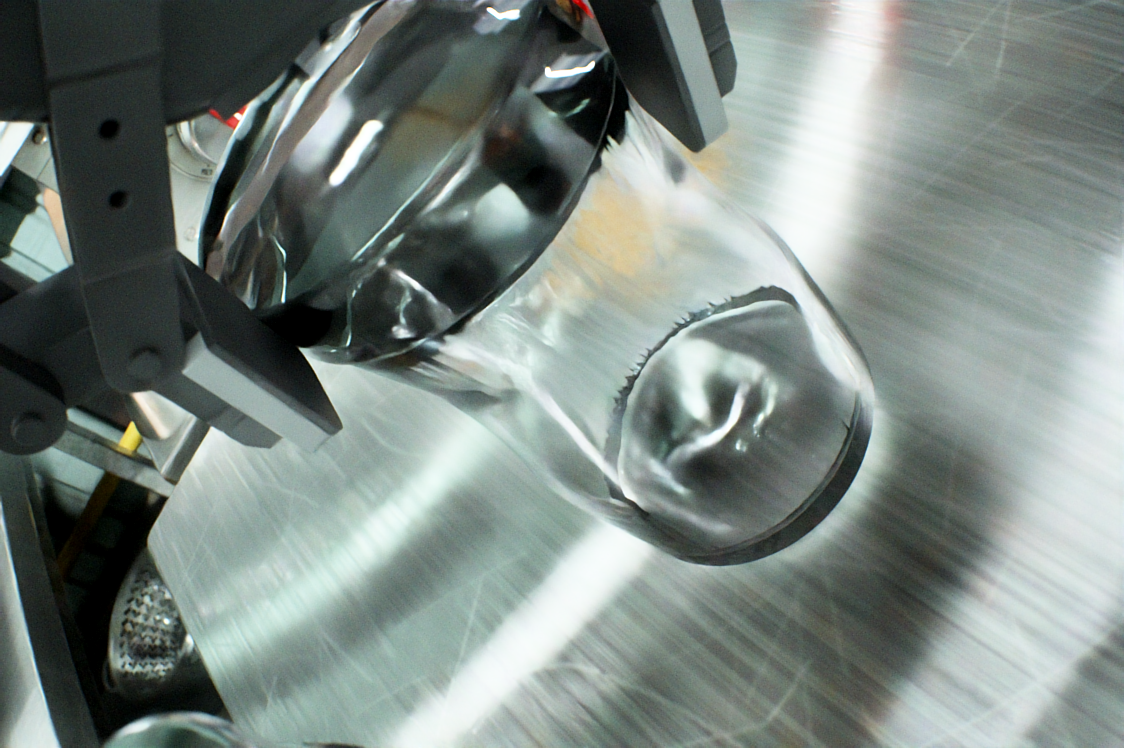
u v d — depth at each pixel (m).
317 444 0.148
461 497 0.329
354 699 0.319
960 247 0.249
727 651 0.244
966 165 0.258
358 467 0.371
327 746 0.089
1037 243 0.234
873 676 0.216
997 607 0.203
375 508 0.354
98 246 0.090
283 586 0.370
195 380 0.121
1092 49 0.243
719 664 0.243
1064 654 0.188
